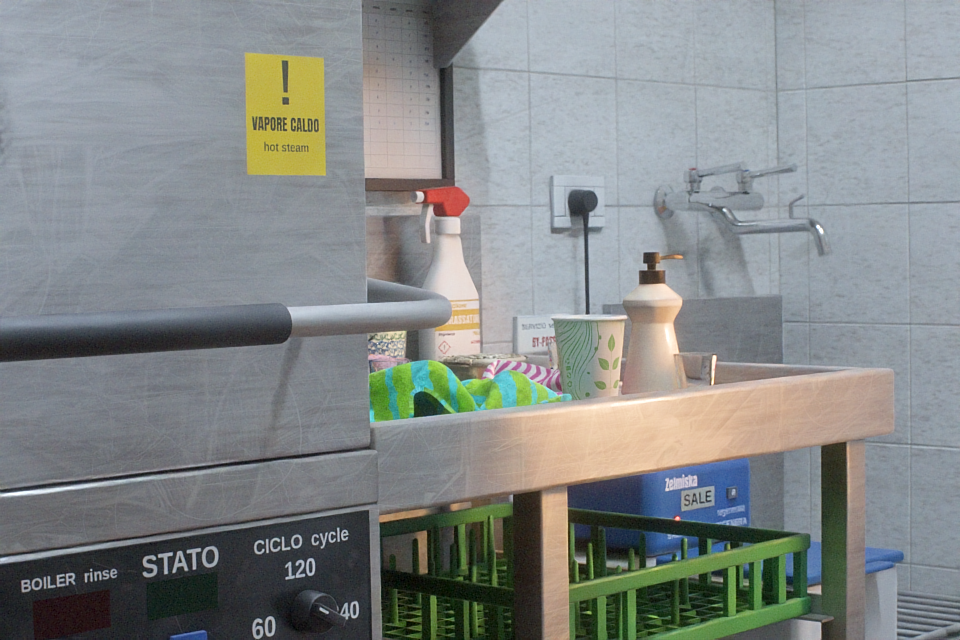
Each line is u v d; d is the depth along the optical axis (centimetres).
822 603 230.0
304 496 160.3
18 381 140.7
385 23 265.1
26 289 141.0
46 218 142.2
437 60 271.4
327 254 162.2
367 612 165.3
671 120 311.8
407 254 265.0
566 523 190.8
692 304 313.0
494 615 199.3
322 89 161.4
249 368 156.4
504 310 284.4
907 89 314.2
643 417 194.3
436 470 173.5
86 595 144.4
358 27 164.2
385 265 262.0
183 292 151.5
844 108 323.0
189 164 151.6
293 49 159.0
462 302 261.0
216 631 153.6
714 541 271.5
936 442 313.5
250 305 147.4
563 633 190.8
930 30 310.4
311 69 160.4
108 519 146.2
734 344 321.4
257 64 156.3
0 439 139.6
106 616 145.8
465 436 176.0
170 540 150.2
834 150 324.8
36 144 141.4
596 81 298.3
